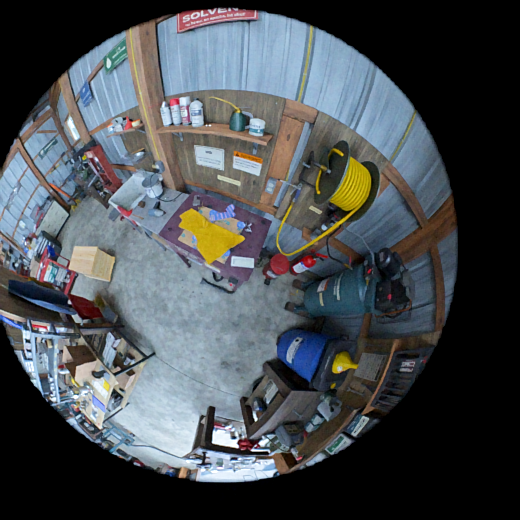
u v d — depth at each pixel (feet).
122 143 3.464
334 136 1.157
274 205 3.435
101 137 3.288
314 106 1.006
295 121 1.370
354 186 1.008
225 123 1.918
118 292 5.121
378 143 0.693
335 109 0.823
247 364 4.022
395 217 1.251
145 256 5.974
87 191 7.868
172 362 3.964
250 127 1.565
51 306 1.234
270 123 1.591
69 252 5.893
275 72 0.750
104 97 1.288
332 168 1.254
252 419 1.772
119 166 4.880
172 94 1.579
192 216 3.335
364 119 0.587
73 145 4.234
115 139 3.309
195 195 3.659
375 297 1.460
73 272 4.741
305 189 2.361
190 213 3.385
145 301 5.062
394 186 0.917
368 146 0.839
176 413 2.561
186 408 2.809
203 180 3.661
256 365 3.983
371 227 1.978
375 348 1.127
